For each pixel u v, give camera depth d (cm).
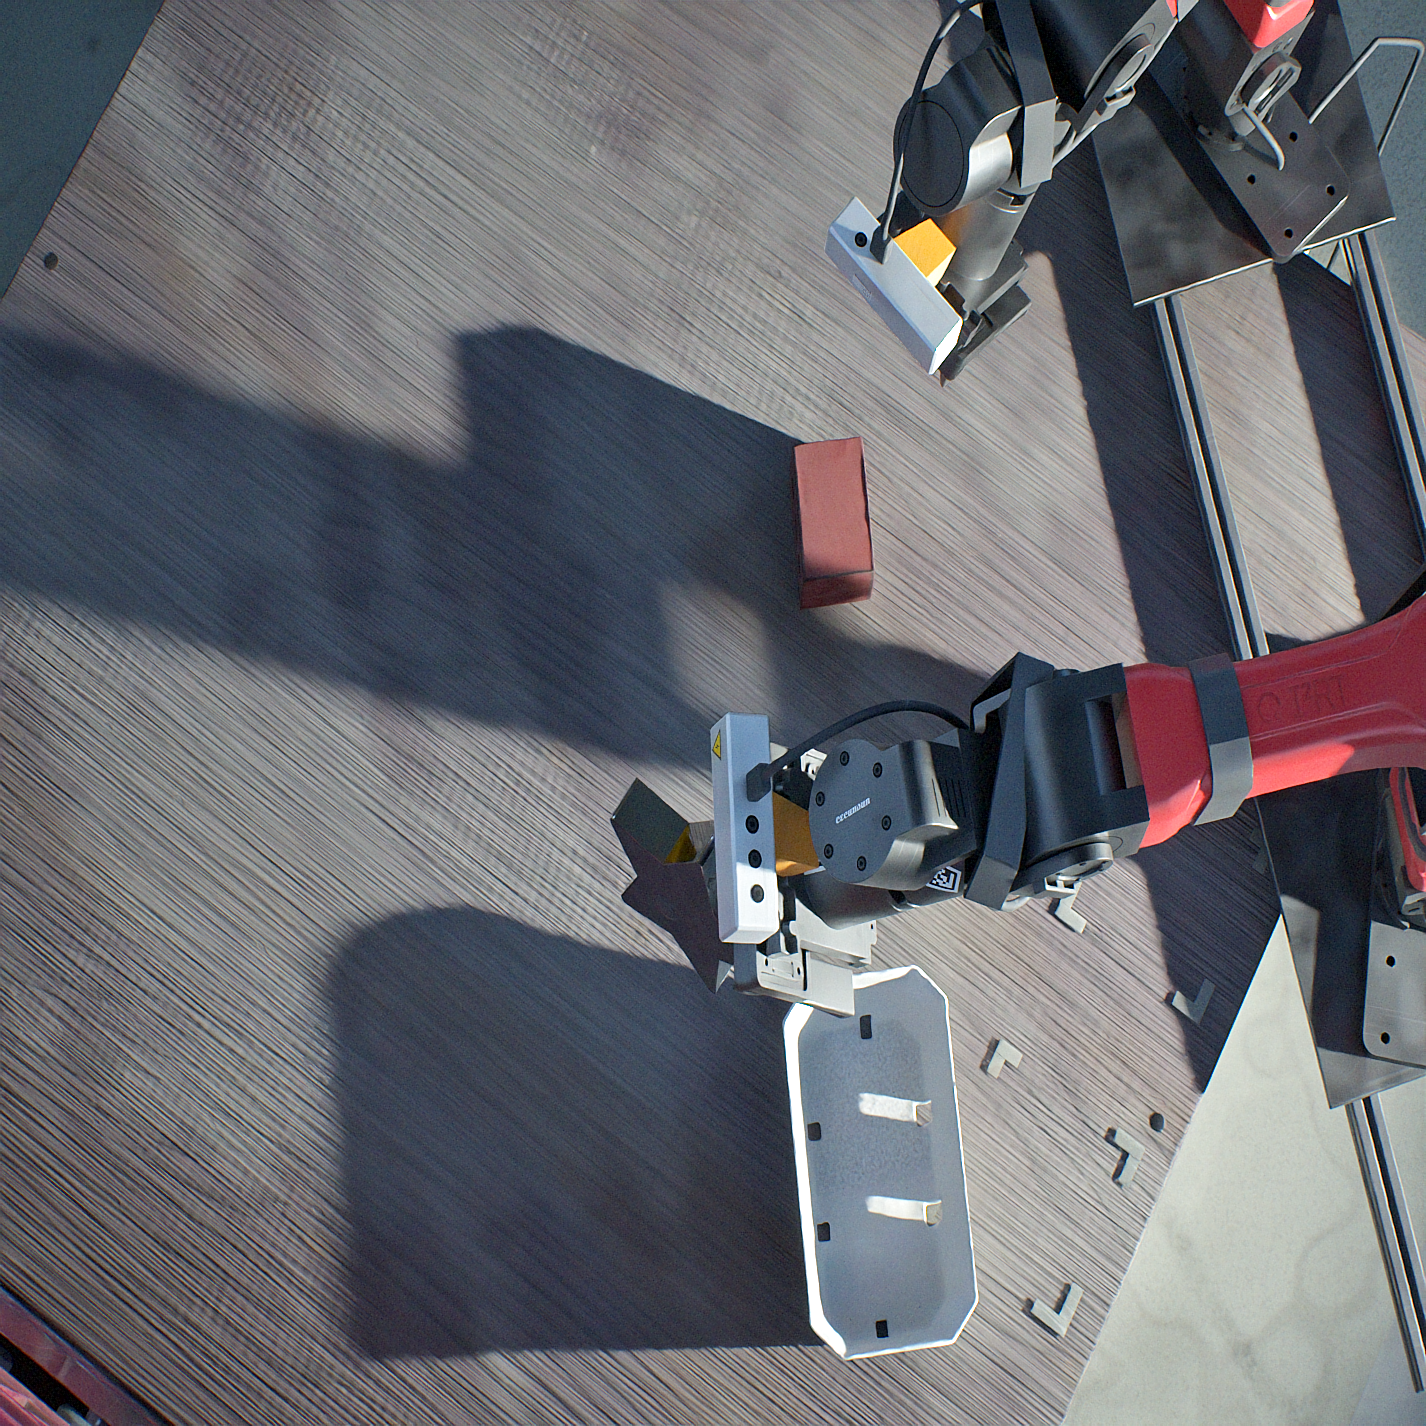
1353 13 280.0
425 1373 189.5
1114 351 204.1
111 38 279.1
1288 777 150.5
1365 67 278.8
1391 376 201.6
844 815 148.0
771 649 199.6
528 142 207.2
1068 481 202.1
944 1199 189.6
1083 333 204.4
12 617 199.9
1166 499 201.9
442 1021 194.3
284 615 200.0
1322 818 194.5
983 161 168.2
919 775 145.9
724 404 203.2
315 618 200.0
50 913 195.7
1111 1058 193.9
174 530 201.2
